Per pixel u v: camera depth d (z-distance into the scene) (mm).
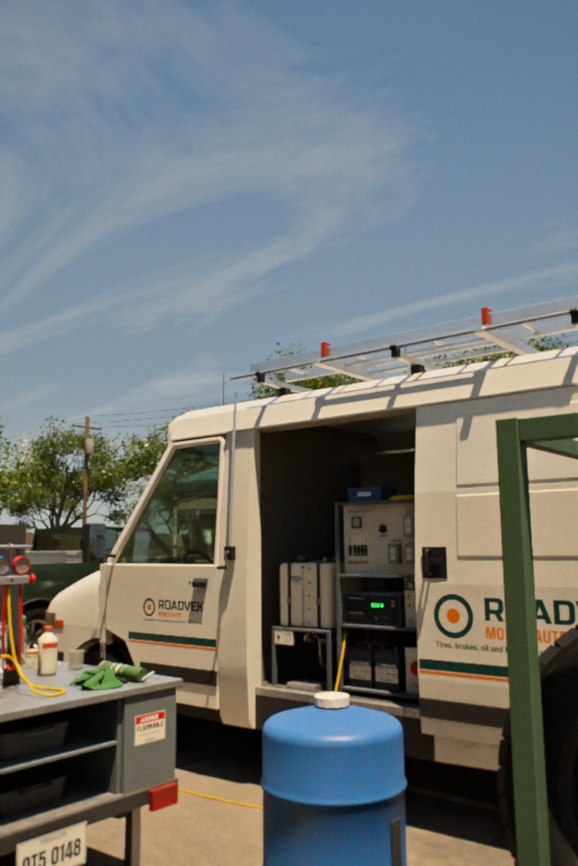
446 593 4064
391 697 4494
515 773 1107
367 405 4628
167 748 3352
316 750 1786
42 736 3023
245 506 5066
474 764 3947
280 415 5059
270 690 4825
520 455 1162
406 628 4371
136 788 3201
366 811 1772
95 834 4057
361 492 4730
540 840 1077
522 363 4090
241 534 5046
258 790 4762
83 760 3297
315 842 1757
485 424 4094
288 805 1799
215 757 5521
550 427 1135
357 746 1789
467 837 3961
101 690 3184
